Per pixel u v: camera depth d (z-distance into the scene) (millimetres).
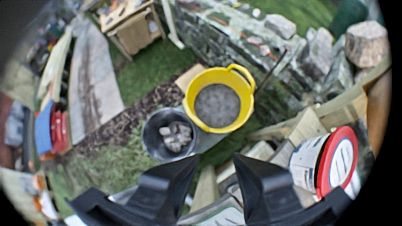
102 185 686
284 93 438
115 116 1022
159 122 578
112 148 866
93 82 1329
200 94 605
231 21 671
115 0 2334
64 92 1395
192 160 92
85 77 1428
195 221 119
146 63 1264
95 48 1750
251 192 56
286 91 423
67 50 1817
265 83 538
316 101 265
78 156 857
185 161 88
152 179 54
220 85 607
